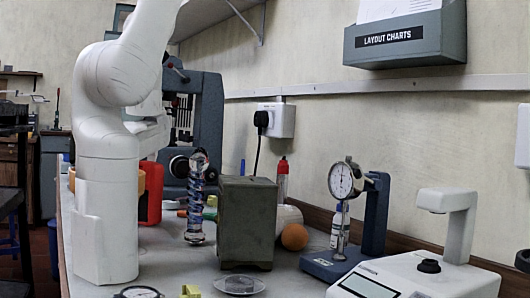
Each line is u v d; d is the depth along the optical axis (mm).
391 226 745
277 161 1109
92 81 487
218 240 647
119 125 549
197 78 1131
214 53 1537
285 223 773
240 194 601
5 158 2863
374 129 797
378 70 789
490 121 570
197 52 1709
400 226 726
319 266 596
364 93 824
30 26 3323
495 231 551
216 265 637
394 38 651
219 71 1484
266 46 1185
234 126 1352
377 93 791
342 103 884
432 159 670
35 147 3250
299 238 732
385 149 769
